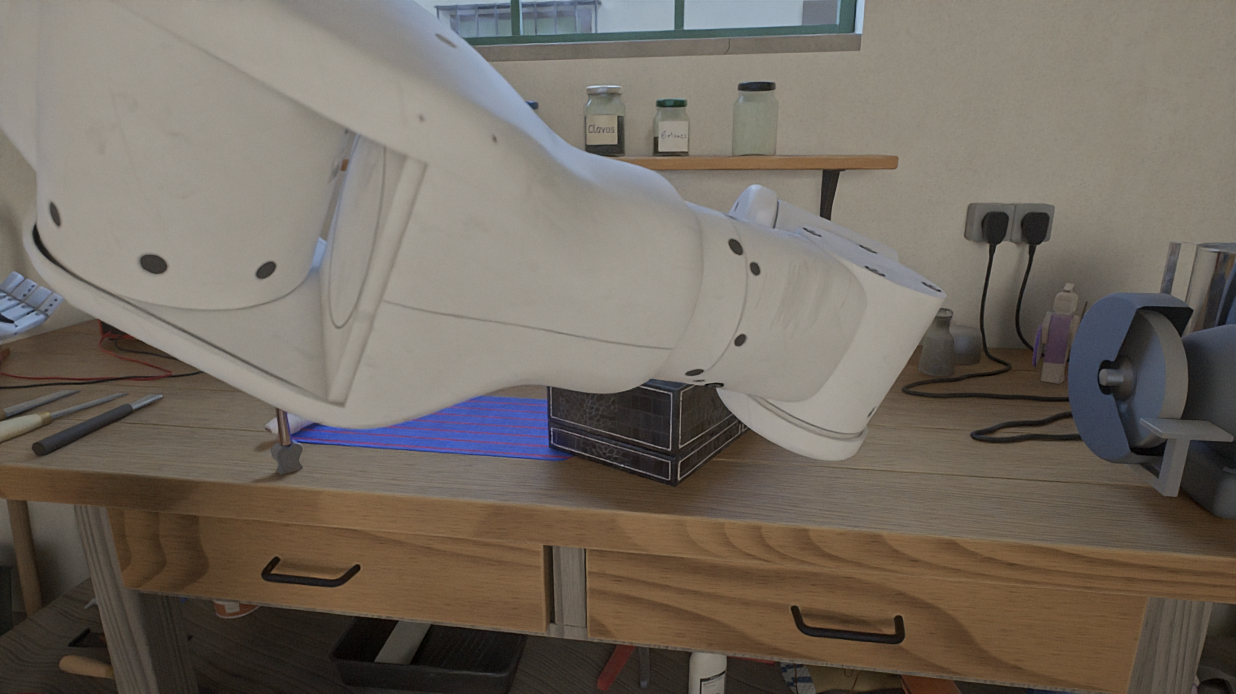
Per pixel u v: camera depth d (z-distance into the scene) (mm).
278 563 880
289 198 226
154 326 222
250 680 1279
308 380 232
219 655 1343
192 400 1099
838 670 1253
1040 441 921
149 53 182
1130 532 704
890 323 312
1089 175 1250
